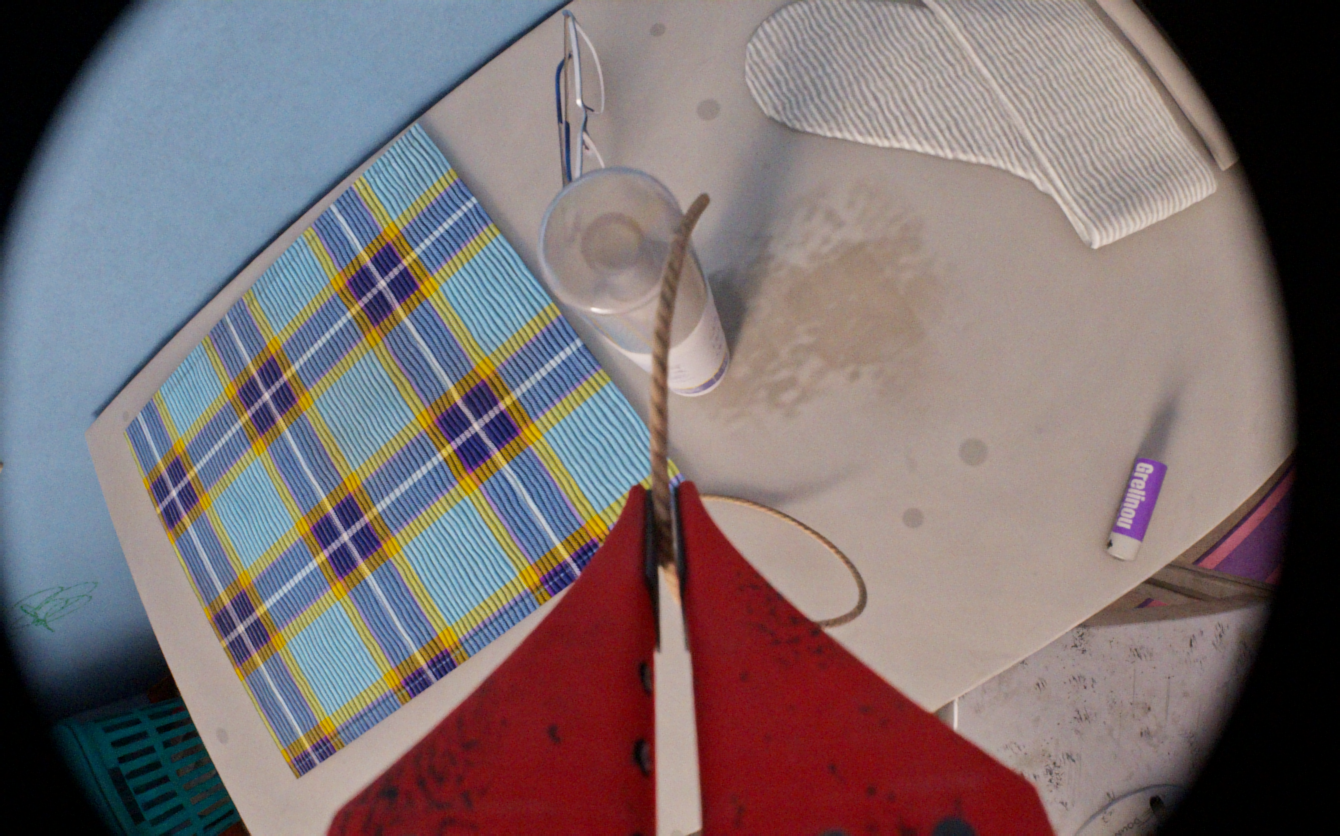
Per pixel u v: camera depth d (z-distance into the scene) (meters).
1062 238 0.266
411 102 0.350
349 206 0.355
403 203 0.346
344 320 0.351
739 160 0.305
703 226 0.307
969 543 0.270
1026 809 0.053
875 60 0.287
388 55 0.310
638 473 0.304
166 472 0.380
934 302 0.279
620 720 0.069
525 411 0.320
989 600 0.266
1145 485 0.241
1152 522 0.250
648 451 0.304
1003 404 0.270
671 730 0.297
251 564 0.358
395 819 0.059
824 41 0.294
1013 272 0.271
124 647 0.952
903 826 0.053
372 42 0.297
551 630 0.082
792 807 0.056
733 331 0.301
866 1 0.289
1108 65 0.256
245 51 0.259
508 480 0.321
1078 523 0.259
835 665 0.071
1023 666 0.416
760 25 0.304
